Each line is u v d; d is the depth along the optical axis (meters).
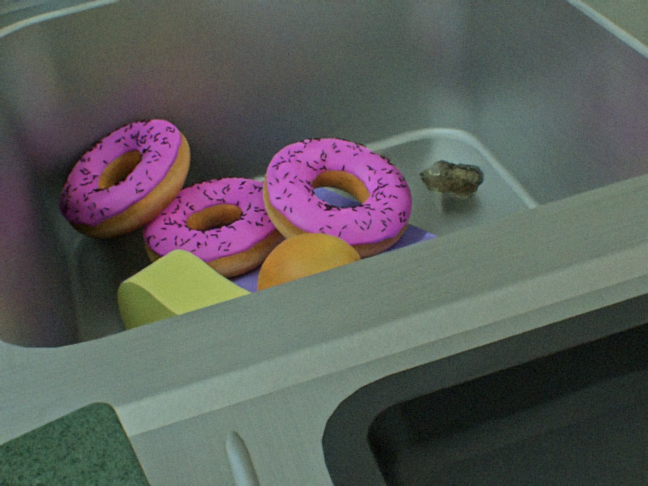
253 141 0.894
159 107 0.861
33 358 0.464
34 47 0.815
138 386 0.437
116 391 0.437
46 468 0.363
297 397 0.426
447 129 0.920
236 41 0.854
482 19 0.833
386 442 0.372
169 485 0.398
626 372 0.390
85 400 0.435
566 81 0.713
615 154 0.669
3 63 0.800
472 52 0.868
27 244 0.694
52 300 0.712
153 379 0.439
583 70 0.685
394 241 0.768
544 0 0.717
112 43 0.830
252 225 0.772
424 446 0.379
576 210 0.488
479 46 0.853
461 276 0.462
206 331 0.459
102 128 0.857
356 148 0.800
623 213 0.480
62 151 0.851
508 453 0.377
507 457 0.375
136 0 0.821
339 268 0.481
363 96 0.901
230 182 0.825
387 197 0.772
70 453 0.367
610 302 0.442
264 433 0.412
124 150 0.832
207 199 0.820
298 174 0.768
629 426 0.378
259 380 0.433
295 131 0.900
